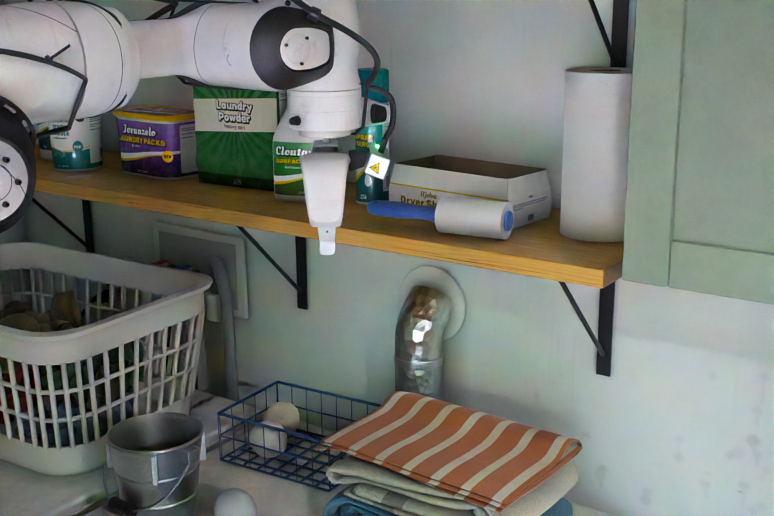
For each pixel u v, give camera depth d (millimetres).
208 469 1762
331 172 1164
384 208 1524
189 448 1540
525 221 1535
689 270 1216
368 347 1950
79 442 1803
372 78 1184
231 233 2096
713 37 1150
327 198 1165
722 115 1163
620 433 1679
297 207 1674
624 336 1638
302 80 1142
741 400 1549
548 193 1571
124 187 1848
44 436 1698
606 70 1450
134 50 981
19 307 2028
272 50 1103
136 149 1940
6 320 1904
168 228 2184
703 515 1625
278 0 1132
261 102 1768
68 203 2380
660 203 1219
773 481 1547
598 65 1566
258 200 1730
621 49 1533
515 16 1628
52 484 1714
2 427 1923
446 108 1738
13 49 891
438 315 1788
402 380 1806
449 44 1708
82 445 1722
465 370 1831
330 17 1167
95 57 942
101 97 964
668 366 1606
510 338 1762
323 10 1160
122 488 1557
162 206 1751
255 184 1816
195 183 1879
